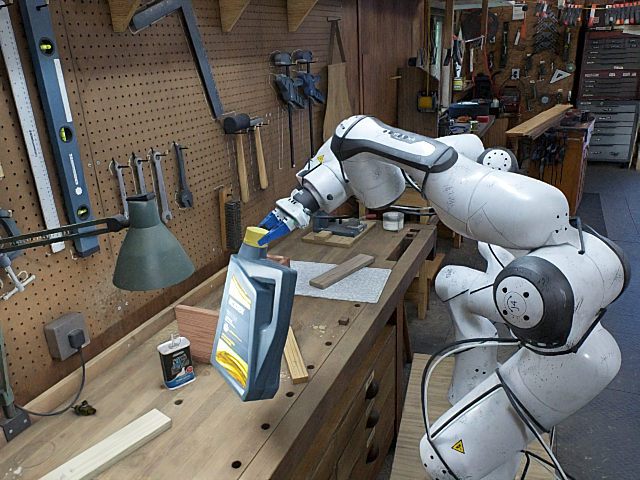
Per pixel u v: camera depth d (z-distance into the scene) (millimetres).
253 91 1985
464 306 1353
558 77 6430
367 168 913
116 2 1308
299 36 2283
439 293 1410
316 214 2237
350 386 1693
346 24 2818
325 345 1450
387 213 2336
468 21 5938
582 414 2412
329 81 2514
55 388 1250
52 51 1151
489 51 6657
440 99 5669
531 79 6573
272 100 2124
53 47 1151
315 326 1551
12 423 1145
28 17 1094
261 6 1976
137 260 873
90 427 1179
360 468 1793
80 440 1141
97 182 1350
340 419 1547
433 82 3711
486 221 730
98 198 1352
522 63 6552
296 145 2363
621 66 6299
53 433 1167
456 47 2788
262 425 1161
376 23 3261
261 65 2019
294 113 2313
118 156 1400
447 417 843
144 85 1461
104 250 1388
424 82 3736
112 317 1439
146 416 1174
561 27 6251
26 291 1188
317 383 1290
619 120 6365
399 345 2118
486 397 763
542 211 682
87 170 1311
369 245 2146
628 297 3436
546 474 1214
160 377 1347
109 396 1283
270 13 2041
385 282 1801
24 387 1236
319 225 2266
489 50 6653
